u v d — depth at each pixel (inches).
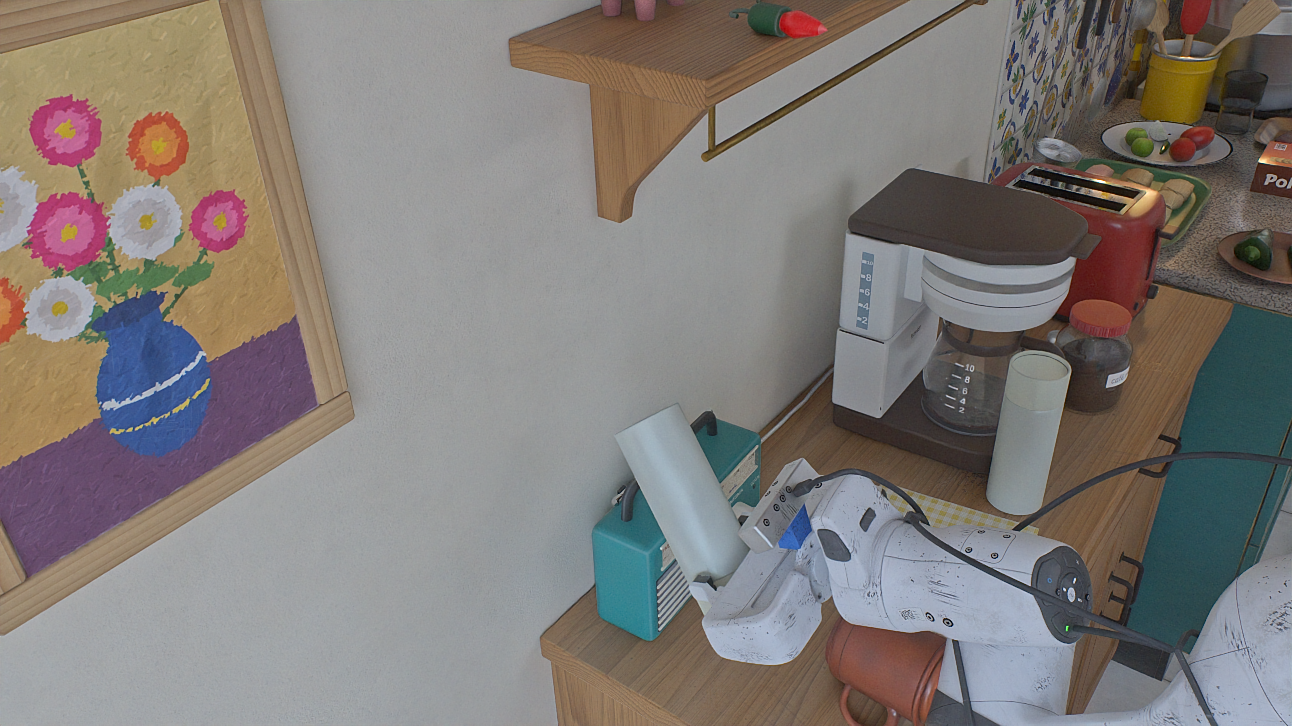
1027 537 31.43
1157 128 90.68
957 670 33.44
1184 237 76.78
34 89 23.51
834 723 43.70
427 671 42.41
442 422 38.52
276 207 29.14
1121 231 63.85
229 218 28.25
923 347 60.39
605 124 39.49
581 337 43.78
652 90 32.43
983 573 31.01
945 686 33.85
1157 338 66.70
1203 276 72.09
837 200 59.26
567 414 44.68
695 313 50.60
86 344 26.22
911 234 51.49
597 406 46.31
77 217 25.09
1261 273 70.78
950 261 51.21
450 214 35.62
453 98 34.16
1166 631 86.46
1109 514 54.46
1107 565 67.93
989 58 71.12
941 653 41.74
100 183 25.27
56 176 24.43
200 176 27.23
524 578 45.89
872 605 33.39
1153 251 65.93
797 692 45.04
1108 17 89.55
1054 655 33.13
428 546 40.06
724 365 54.58
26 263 24.50
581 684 48.77
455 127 34.61
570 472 46.21
